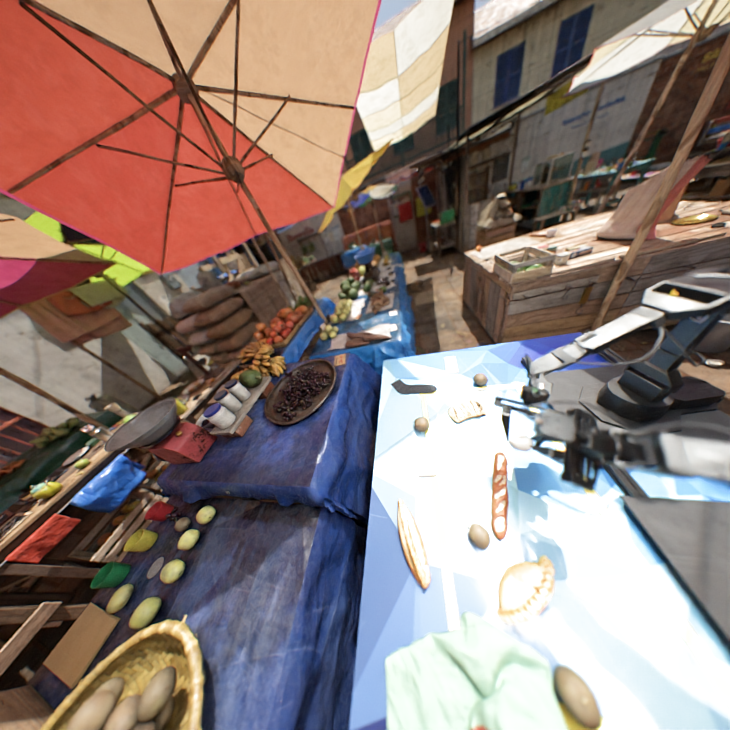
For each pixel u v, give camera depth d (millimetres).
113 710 418
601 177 5726
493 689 358
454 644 396
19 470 1931
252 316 3223
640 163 3730
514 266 1488
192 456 896
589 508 505
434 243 5745
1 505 1750
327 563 667
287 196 1828
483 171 5921
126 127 984
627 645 361
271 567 627
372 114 2381
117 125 950
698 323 424
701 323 420
